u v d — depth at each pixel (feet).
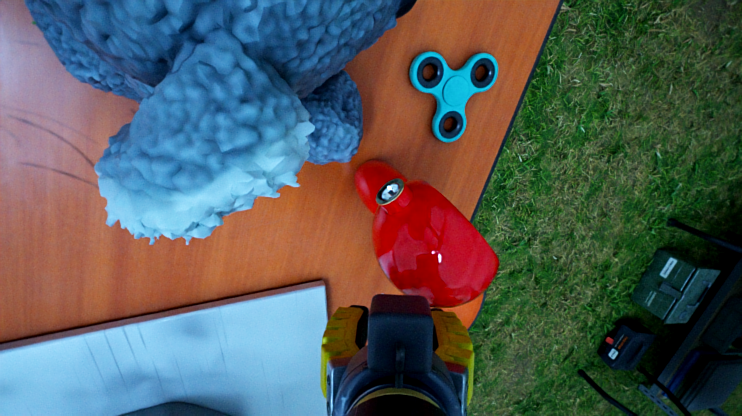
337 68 0.373
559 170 4.491
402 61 0.887
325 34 0.292
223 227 0.906
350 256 1.063
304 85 0.344
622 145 4.671
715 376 6.716
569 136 4.308
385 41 0.855
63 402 0.911
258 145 0.258
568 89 4.053
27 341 0.843
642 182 5.084
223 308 0.952
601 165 4.692
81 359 0.881
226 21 0.246
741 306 6.439
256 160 0.261
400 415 0.362
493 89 0.998
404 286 0.611
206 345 0.979
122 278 0.875
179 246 0.889
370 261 1.094
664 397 7.456
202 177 0.247
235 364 1.035
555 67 3.876
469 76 0.925
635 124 4.598
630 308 6.205
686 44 4.347
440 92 0.916
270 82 0.268
